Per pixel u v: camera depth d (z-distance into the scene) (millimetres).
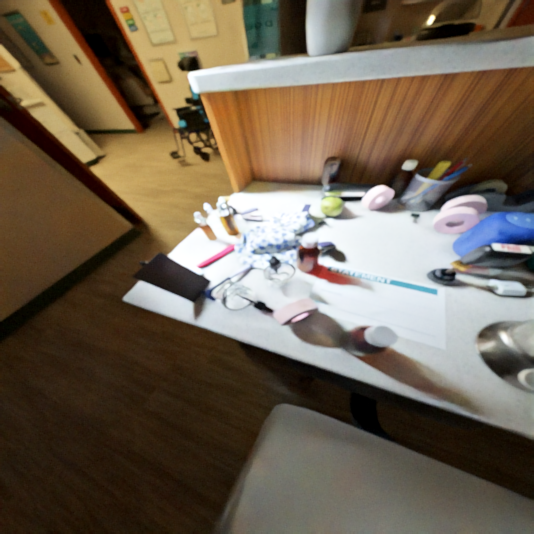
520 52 226
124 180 2535
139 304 369
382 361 266
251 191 620
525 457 637
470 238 329
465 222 375
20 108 999
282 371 874
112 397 871
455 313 300
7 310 1108
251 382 857
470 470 630
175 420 793
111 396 874
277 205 551
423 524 75
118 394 876
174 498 652
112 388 895
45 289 1229
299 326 310
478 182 464
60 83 3706
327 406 775
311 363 274
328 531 58
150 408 829
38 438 797
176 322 1089
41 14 2808
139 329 1082
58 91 3877
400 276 354
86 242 1346
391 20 2345
